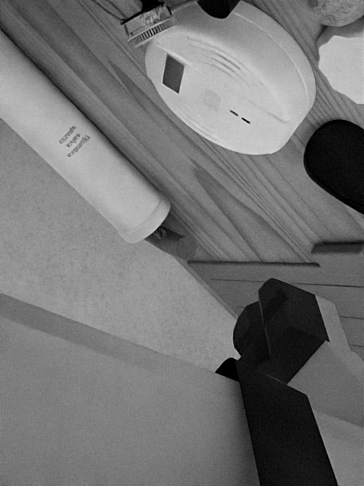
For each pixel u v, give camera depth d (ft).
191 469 0.307
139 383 0.328
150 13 1.001
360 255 2.014
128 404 0.316
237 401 0.353
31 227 2.611
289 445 0.329
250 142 1.734
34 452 0.274
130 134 2.305
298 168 1.939
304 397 0.383
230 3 1.090
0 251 2.551
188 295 2.955
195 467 0.309
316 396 0.500
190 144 2.150
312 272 2.312
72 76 2.221
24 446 0.274
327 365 0.495
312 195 2.003
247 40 1.521
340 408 0.487
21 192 2.593
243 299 2.789
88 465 0.282
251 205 2.232
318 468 0.325
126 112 2.211
